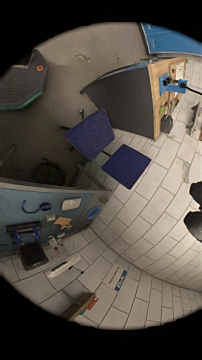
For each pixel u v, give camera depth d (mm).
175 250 491
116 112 685
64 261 124
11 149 252
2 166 229
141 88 297
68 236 577
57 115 524
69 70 236
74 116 683
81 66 262
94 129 608
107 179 970
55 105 436
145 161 749
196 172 594
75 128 474
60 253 363
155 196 724
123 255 680
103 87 386
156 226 651
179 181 657
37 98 238
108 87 376
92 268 390
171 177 697
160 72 179
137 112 546
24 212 161
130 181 696
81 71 315
